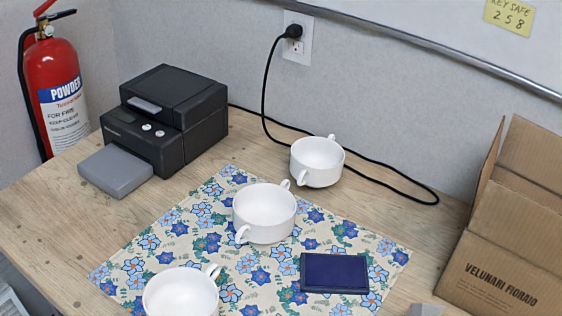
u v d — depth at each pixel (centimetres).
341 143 97.3
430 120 80.4
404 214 81.2
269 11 90.5
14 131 112.6
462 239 58.0
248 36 97.6
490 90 69.1
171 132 86.5
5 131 110.1
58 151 111.0
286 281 69.8
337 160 88.3
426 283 68.6
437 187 86.8
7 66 102.5
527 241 50.1
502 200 49.9
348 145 96.4
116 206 82.9
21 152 117.4
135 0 113.5
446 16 66.6
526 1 55.5
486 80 68.7
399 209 82.3
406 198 84.6
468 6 63.0
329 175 82.2
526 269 52.2
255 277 70.5
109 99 137.6
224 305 66.4
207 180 88.6
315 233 77.8
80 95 107.4
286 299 67.2
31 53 96.1
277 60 96.3
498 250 54.4
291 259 73.3
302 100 97.9
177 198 84.8
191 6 102.9
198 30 105.8
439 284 64.7
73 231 77.8
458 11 64.6
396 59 78.5
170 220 80.2
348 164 92.8
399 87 81.2
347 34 82.2
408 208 82.5
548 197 63.3
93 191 86.1
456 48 68.5
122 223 79.6
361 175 89.4
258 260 73.2
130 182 84.1
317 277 68.6
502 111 69.4
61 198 84.5
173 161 87.5
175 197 85.0
